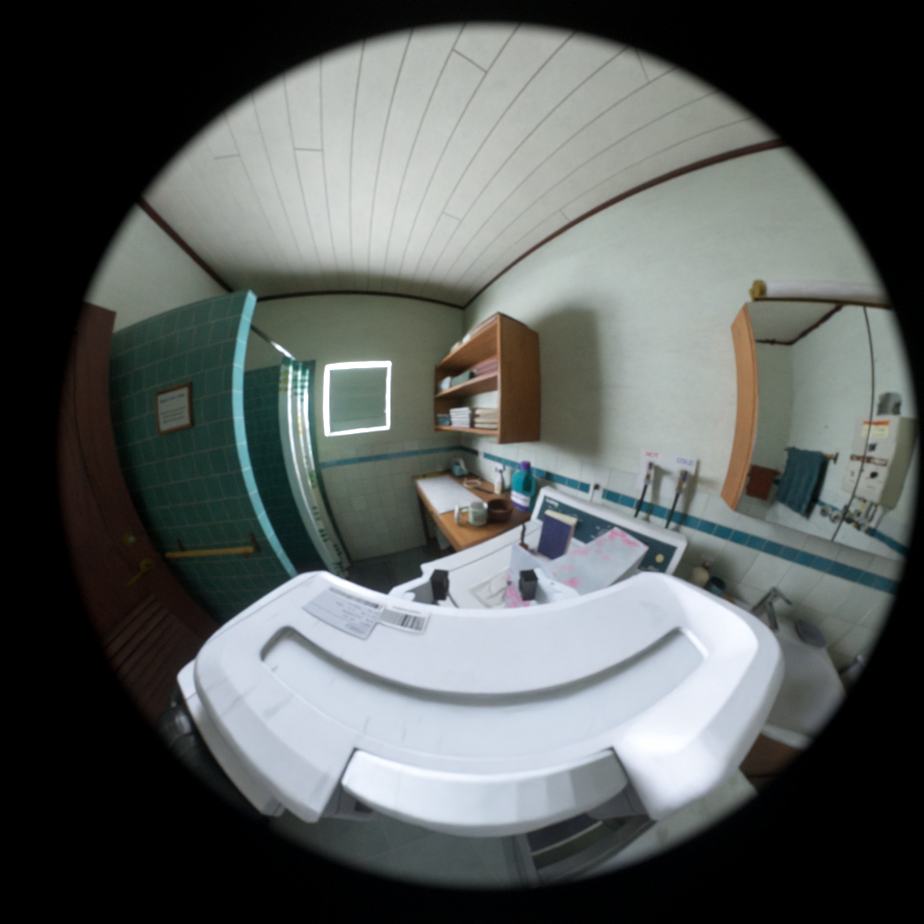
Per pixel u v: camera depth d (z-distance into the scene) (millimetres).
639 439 498
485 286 1071
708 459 261
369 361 1107
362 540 1307
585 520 575
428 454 1614
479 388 1117
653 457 446
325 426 1000
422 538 1714
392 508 1475
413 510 1611
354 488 1230
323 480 1039
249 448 529
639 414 483
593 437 680
